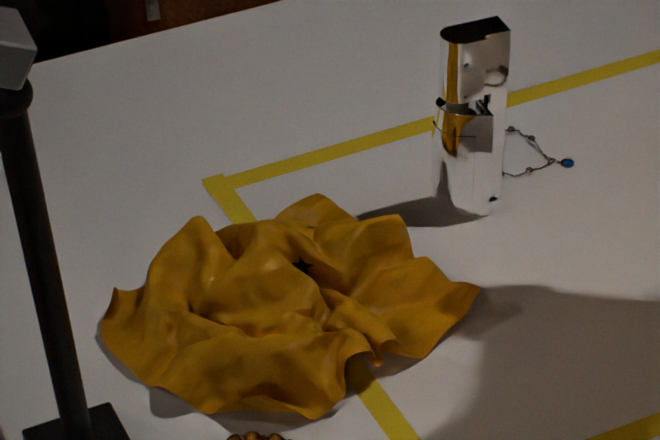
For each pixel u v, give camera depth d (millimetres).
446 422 1061
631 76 1359
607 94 1340
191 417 1069
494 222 1217
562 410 1067
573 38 1405
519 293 1155
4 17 816
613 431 1052
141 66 1386
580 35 1408
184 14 1798
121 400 1083
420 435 1053
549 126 1308
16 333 1135
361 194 1246
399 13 1441
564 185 1249
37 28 2023
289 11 1448
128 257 1194
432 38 1409
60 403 999
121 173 1272
